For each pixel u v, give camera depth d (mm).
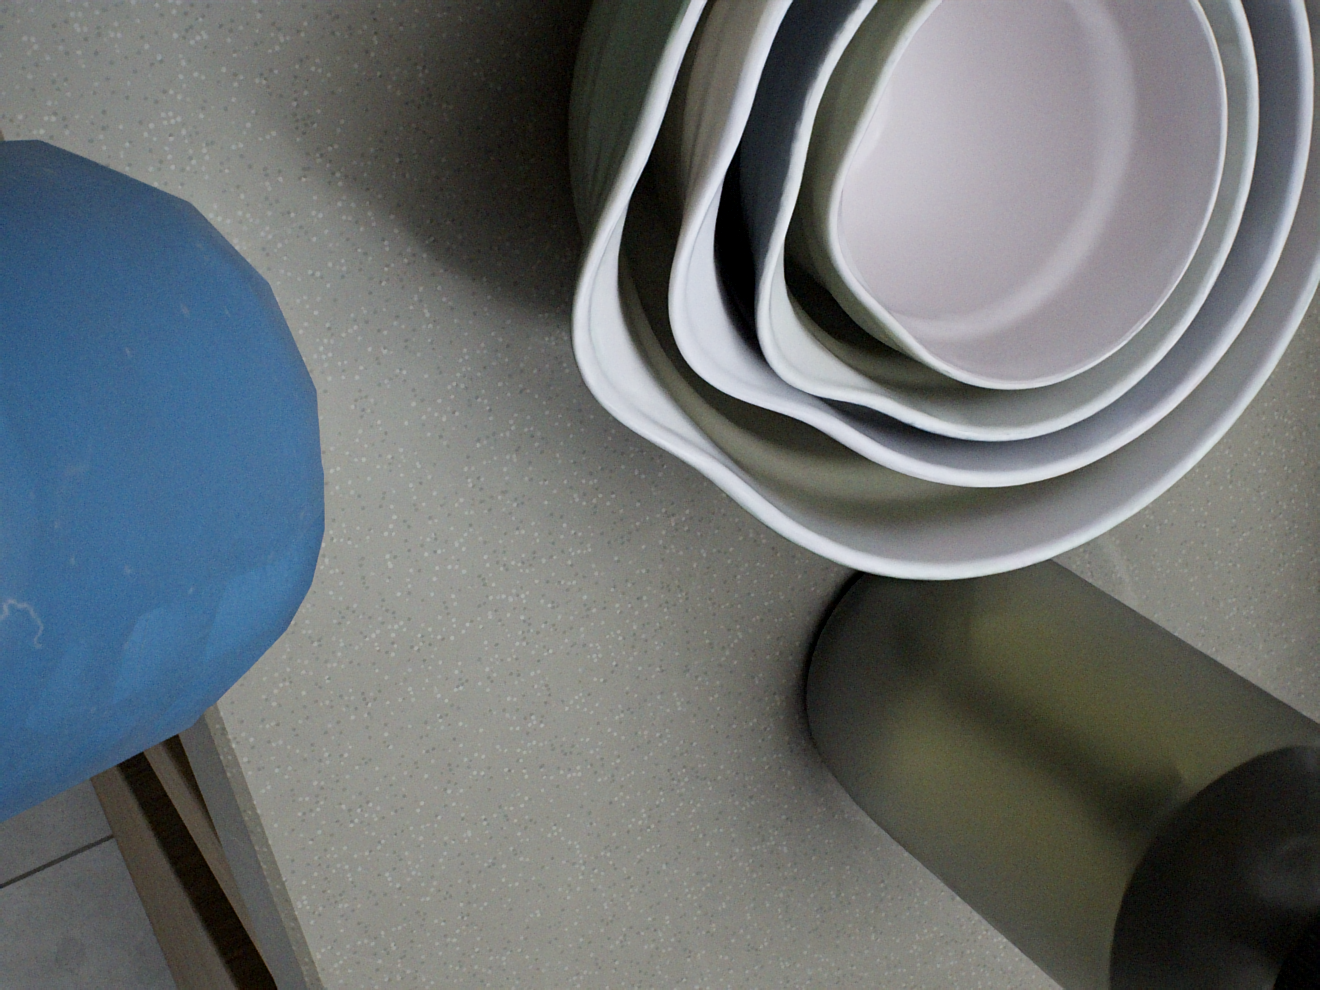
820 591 350
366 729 322
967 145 301
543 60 298
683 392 273
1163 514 376
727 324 252
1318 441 386
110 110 274
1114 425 279
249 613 81
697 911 361
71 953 1340
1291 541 392
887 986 386
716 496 334
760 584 344
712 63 248
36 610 67
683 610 339
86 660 71
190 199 283
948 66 299
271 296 85
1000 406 276
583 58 268
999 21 289
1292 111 276
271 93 283
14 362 68
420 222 298
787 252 280
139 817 837
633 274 293
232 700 310
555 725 336
